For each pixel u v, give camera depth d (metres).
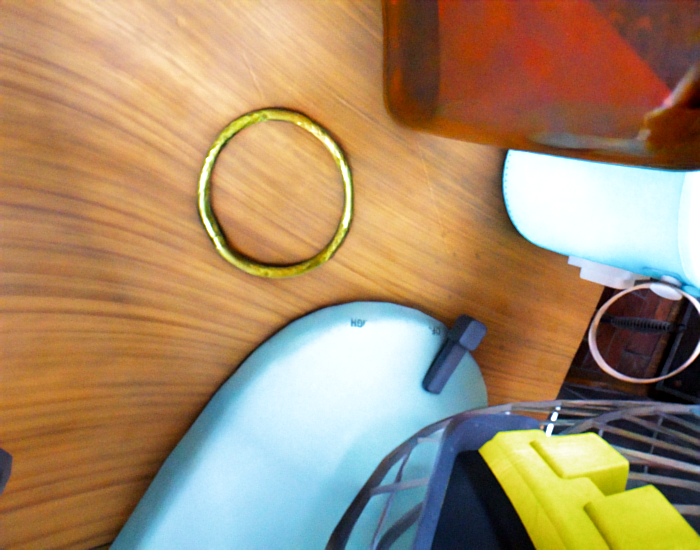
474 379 0.236
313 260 0.201
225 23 0.188
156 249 0.159
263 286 0.185
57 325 0.143
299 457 0.165
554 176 0.258
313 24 0.219
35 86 0.142
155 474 0.158
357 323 0.198
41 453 0.143
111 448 0.151
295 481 0.163
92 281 0.148
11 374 0.139
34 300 0.141
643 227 0.220
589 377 1.531
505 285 0.281
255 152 0.193
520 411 0.276
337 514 0.161
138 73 0.161
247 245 0.183
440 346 0.225
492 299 0.273
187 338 0.163
